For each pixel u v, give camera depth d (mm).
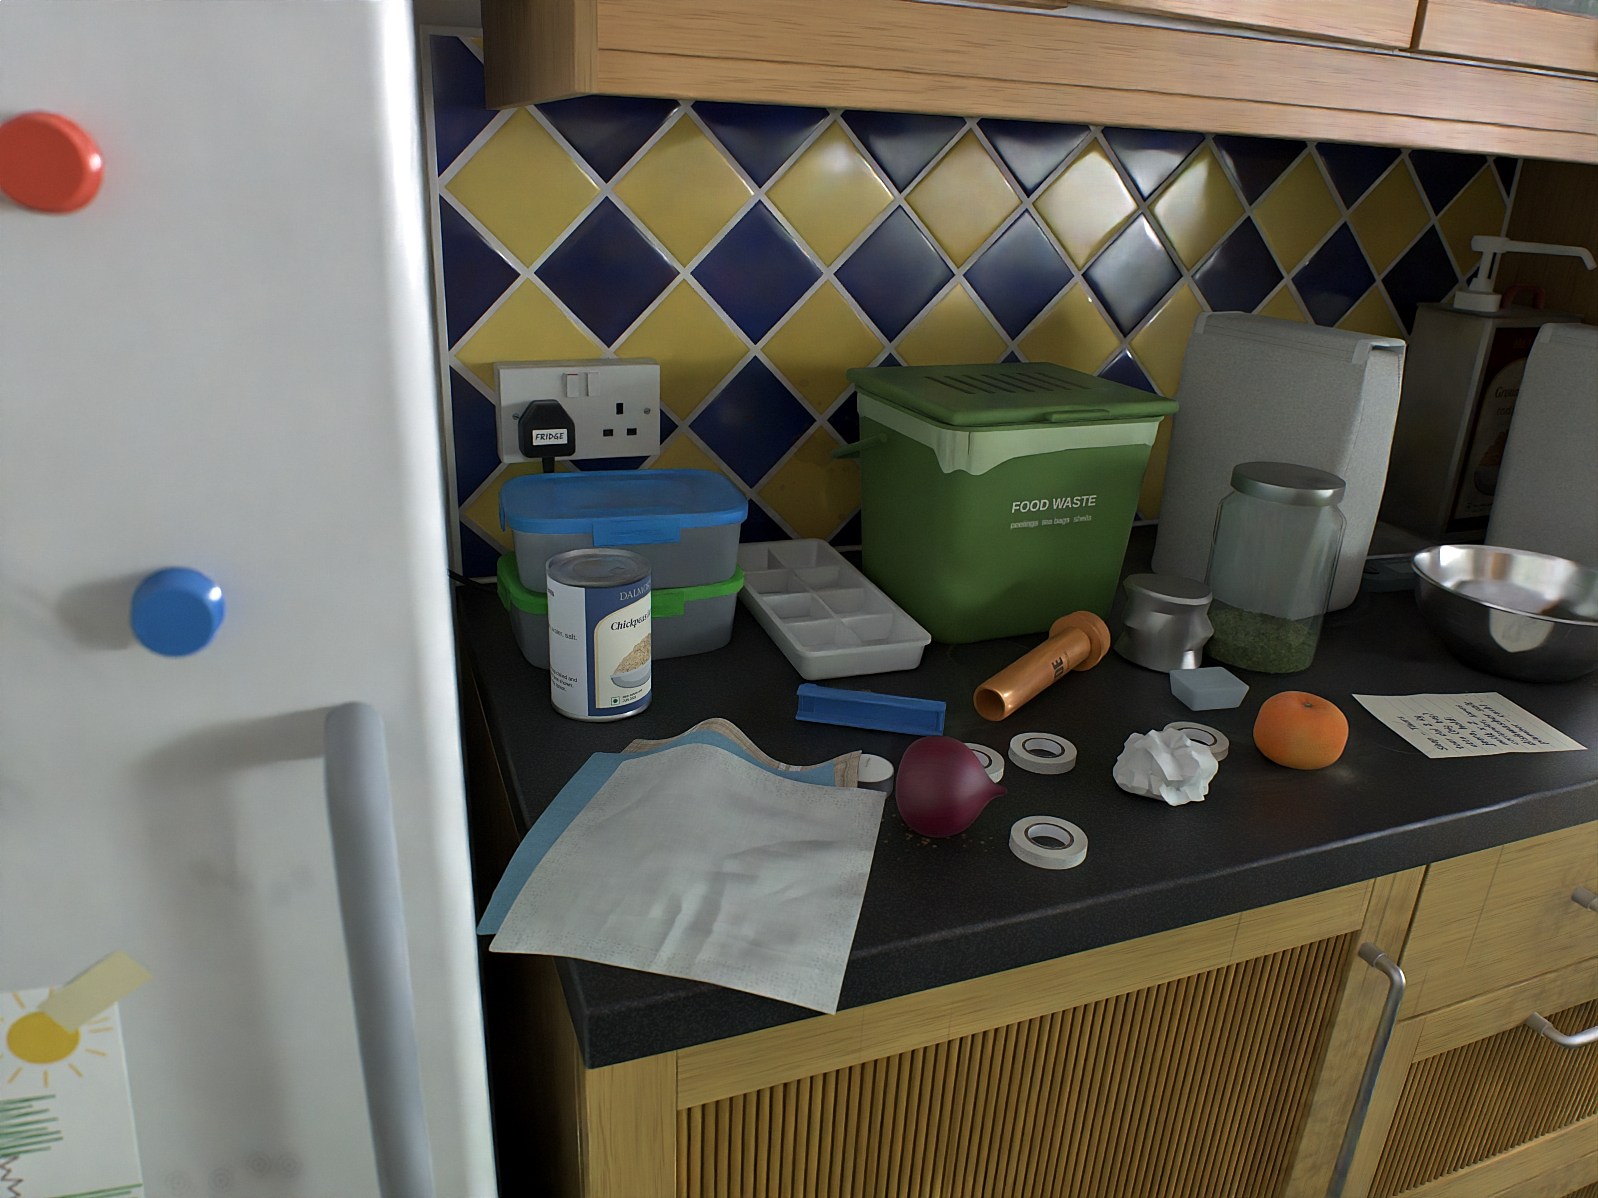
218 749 373
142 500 338
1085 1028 724
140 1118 410
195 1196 430
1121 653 984
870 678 929
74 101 297
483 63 936
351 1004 425
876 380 1009
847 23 670
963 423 898
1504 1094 969
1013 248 1170
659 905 630
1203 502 1132
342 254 334
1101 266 1215
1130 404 958
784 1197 678
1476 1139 980
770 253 1081
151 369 327
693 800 707
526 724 832
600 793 738
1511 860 829
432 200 957
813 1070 643
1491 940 859
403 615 379
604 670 824
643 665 845
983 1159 734
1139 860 699
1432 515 1342
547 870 660
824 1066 645
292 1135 436
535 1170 901
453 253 979
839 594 1043
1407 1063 878
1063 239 1188
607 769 771
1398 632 1071
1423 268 1380
